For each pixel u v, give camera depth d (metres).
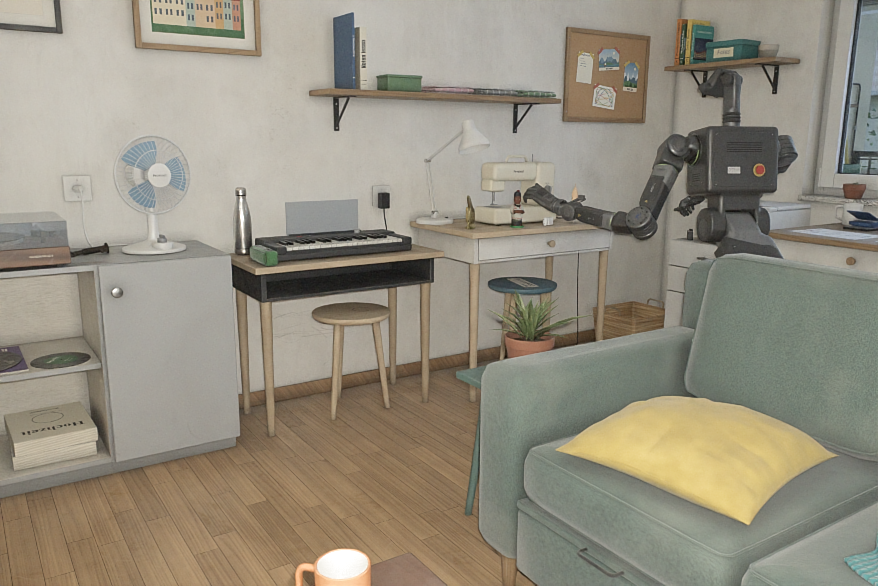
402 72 3.247
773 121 3.739
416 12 3.233
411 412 3.069
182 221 2.844
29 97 2.497
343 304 3.141
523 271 3.833
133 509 2.260
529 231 3.140
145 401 2.451
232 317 2.564
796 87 3.620
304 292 2.806
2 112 2.463
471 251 3.053
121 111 2.659
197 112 2.803
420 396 3.259
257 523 2.184
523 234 3.126
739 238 2.708
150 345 2.428
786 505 1.408
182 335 2.480
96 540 2.087
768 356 1.733
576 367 1.763
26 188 2.539
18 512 2.238
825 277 1.655
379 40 3.160
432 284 3.534
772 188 2.756
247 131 2.920
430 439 2.798
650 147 4.187
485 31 3.445
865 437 1.540
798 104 3.621
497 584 1.895
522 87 3.620
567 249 3.317
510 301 3.356
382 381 3.090
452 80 3.394
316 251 2.807
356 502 2.313
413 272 3.170
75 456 2.427
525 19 3.558
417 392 3.310
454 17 3.341
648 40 4.007
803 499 1.431
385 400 3.109
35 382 2.644
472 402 3.190
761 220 2.770
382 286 2.947
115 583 1.888
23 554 2.016
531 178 3.325
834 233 3.050
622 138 4.054
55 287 2.625
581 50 3.769
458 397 3.250
